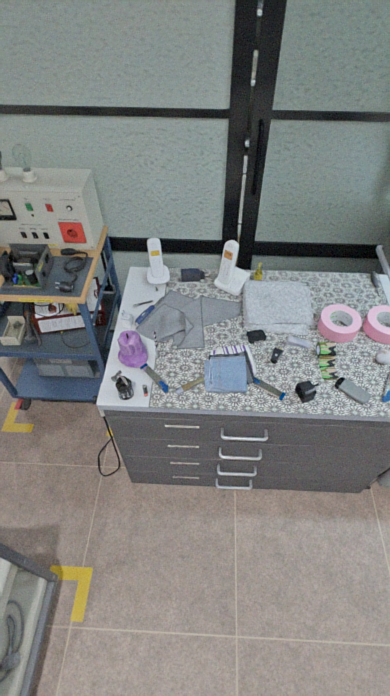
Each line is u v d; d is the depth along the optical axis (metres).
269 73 1.208
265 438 1.227
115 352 1.270
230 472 1.475
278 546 1.573
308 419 1.183
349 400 1.158
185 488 1.716
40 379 1.909
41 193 1.303
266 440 1.311
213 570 1.519
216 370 1.197
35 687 1.305
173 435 1.313
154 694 1.295
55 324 1.610
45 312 1.578
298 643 1.379
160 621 1.418
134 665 1.341
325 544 1.577
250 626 1.409
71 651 1.364
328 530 1.610
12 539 1.587
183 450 1.406
